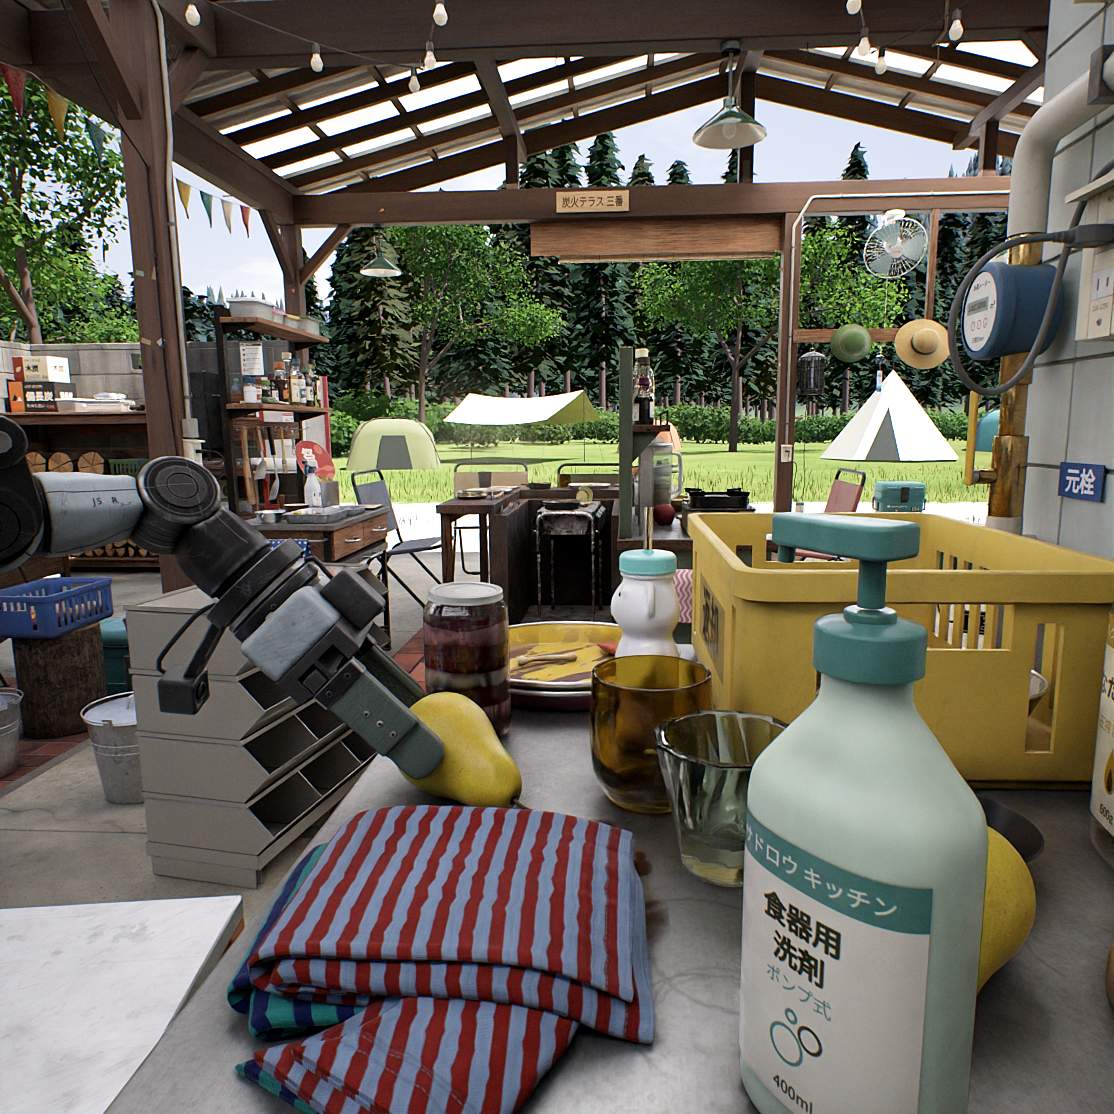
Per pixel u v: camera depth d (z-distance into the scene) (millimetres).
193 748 1895
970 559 731
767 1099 273
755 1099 279
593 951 330
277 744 2090
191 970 495
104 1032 445
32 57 3288
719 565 588
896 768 235
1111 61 601
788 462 5920
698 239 5823
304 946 320
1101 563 535
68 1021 453
